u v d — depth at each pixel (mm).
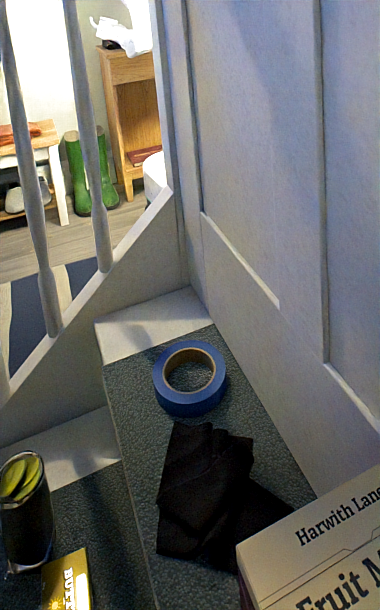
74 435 865
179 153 864
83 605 600
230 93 625
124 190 2607
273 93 501
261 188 582
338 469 497
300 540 326
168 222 909
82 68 806
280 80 483
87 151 833
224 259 727
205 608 471
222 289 758
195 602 476
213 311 822
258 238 614
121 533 706
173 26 780
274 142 516
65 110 2551
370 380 431
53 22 2450
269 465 597
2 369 847
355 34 376
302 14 428
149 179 1958
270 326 603
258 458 606
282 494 564
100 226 865
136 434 650
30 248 2140
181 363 756
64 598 609
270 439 628
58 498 759
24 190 806
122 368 758
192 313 869
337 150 423
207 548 519
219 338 800
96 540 700
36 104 2489
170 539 524
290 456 605
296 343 542
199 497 551
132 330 841
